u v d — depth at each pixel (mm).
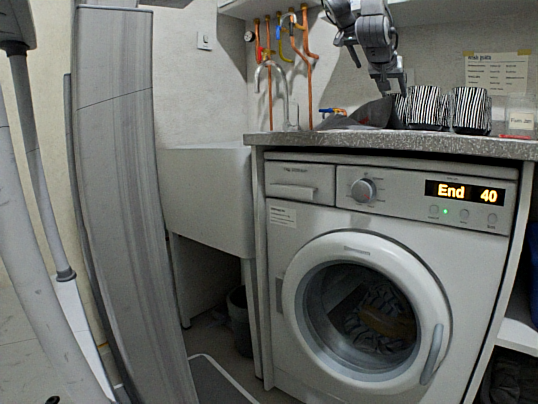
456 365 549
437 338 502
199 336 1322
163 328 329
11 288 504
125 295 294
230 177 870
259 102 1519
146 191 295
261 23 1399
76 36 220
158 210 307
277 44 1367
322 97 1278
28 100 460
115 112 260
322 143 622
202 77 1333
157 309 321
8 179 167
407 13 827
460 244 517
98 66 238
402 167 568
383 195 603
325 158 680
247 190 860
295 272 753
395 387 614
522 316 515
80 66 227
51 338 196
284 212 797
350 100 1196
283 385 964
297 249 794
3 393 265
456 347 546
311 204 739
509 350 833
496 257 471
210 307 1565
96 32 229
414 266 561
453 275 535
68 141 466
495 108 833
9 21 348
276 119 1470
